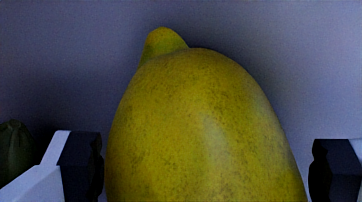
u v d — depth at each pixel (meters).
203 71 0.125
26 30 0.202
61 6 0.192
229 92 0.122
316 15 0.156
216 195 0.108
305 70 0.162
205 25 0.171
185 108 0.117
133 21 0.181
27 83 0.210
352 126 0.162
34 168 0.110
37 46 0.202
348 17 0.152
